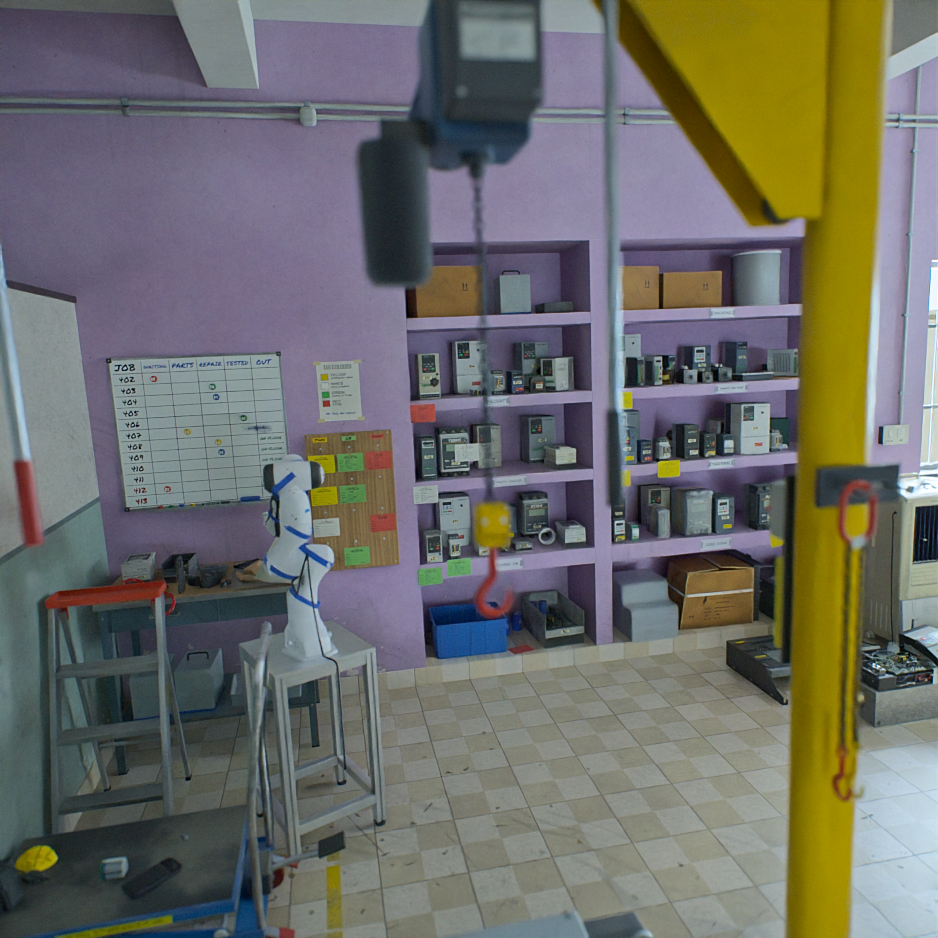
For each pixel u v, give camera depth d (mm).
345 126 3574
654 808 2910
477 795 3045
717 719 3570
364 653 2747
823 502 1471
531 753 3342
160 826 2479
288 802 2635
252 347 3641
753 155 1369
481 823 2864
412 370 4311
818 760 1608
